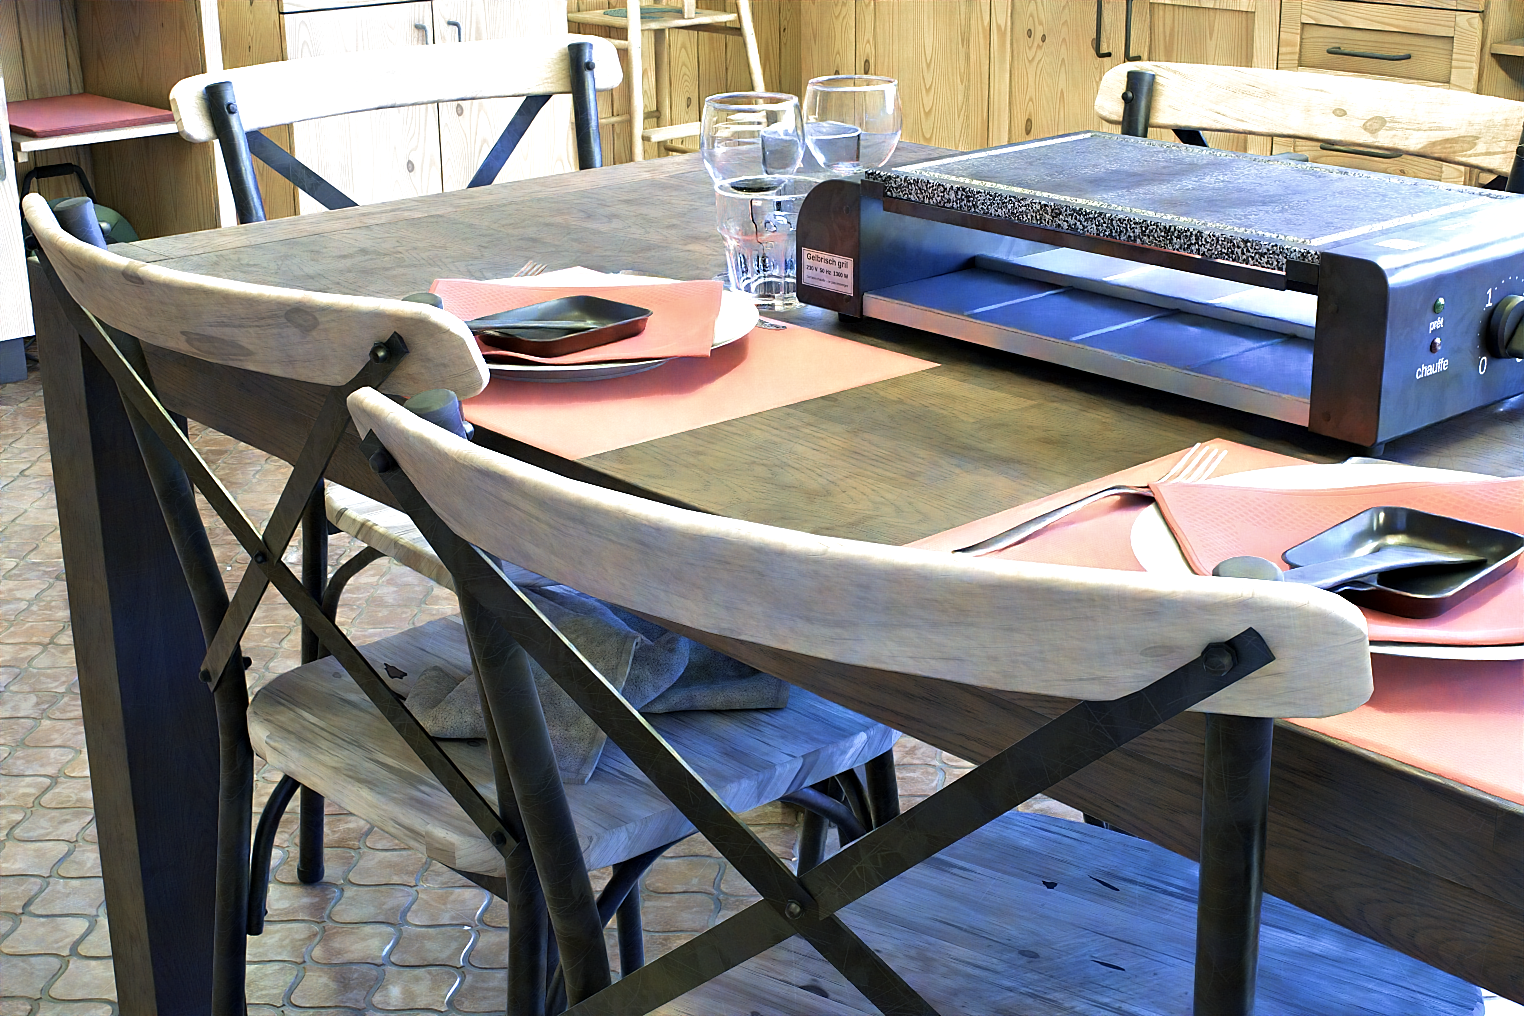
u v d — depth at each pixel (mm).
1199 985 931
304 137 4586
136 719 1858
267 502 3590
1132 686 837
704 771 1571
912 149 2217
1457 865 854
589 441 1287
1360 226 1281
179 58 4423
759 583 877
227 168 2125
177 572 1850
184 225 4572
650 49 5798
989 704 1079
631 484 1216
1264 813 879
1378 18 4283
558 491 923
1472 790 845
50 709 2820
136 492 1807
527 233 1851
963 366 1435
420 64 2322
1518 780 852
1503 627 967
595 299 1516
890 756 1706
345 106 2261
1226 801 871
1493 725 900
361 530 2105
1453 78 4190
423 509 1046
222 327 1307
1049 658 840
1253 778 864
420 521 1050
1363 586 979
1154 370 1325
